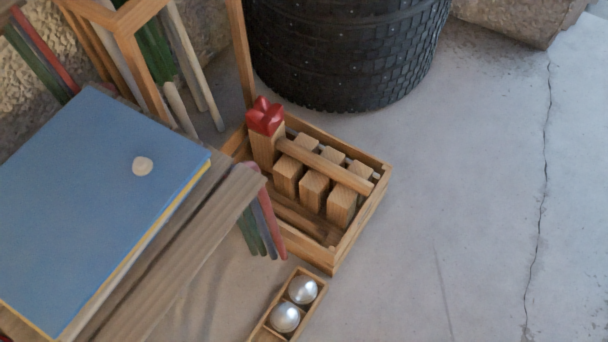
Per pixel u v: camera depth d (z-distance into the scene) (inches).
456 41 67.96
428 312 49.38
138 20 35.27
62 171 30.08
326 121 61.50
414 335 48.27
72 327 26.67
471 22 69.65
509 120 61.13
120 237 27.82
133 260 28.90
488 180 56.87
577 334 48.10
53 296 26.17
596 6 70.95
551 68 65.24
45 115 47.13
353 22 49.17
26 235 27.98
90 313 27.24
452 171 57.54
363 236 53.63
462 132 60.31
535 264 51.74
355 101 59.31
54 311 25.77
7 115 43.67
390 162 58.31
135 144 30.99
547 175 57.12
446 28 69.25
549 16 62.74
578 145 59.09
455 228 53.92
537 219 54.33
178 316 49.60
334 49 51.58
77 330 26.77
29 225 28.29
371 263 52.07
